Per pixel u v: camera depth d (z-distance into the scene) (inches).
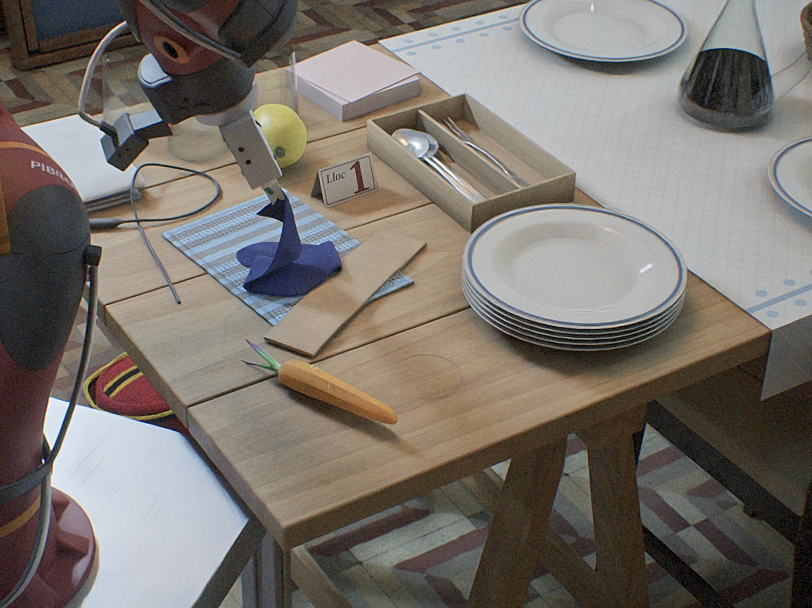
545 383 62.12
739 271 68.87
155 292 66.62
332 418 60.02
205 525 58.26
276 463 57.81
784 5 92.13
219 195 73.24
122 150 60.68
